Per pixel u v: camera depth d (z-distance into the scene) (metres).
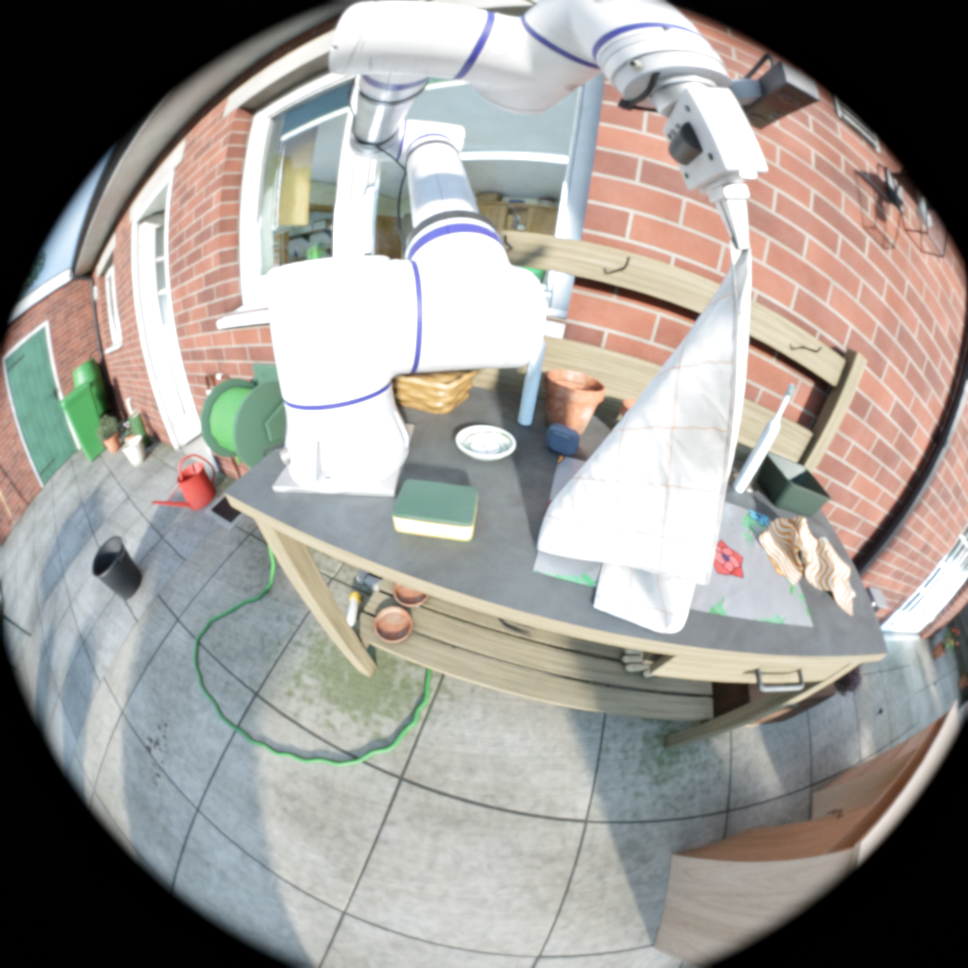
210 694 0.655
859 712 0.596
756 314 0.450
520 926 0.248
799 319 0.437
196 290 0.765
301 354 0.275
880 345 0.328
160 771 0.293
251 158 0.437
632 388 0.655
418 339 0.322
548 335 0.645
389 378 0.375
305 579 0.512
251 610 0.980
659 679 0.784
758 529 0.436
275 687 0.783
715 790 0.591
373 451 0.383
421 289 0.293
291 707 0.747
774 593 0.325
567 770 0.729
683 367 0.206
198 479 1.260
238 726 0.617
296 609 1.044
